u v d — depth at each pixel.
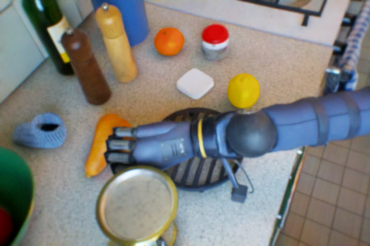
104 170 0.634
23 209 0.571
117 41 0.672
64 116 0.714
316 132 0.486
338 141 1.673
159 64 0.787
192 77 0.739
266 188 0.594
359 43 0.981
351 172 1.577
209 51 0.761
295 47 0.791
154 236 0.428
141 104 0.720
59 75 0.784
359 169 1.583
